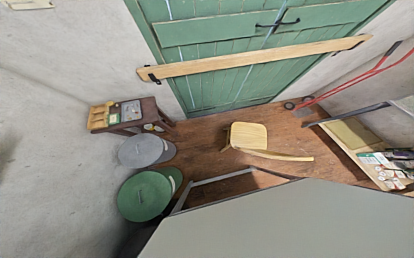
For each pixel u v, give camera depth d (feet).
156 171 3.052
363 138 4.275
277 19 1.976
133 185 2.737
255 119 5.689
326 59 3.361
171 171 3.718
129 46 1.801
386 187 3.546
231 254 0.889
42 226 1.533
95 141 2.737
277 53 2.489
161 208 2.552
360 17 2.248
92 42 1.637
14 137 1.564
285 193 1.626
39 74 1.913
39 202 1.580
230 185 4.291
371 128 4.540
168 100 3.617
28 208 1.474
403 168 3.475
